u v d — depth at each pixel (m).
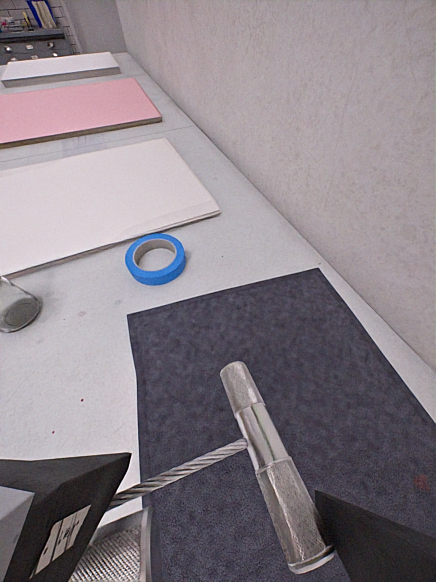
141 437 0.228
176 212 0.427
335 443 0.221
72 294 0.340
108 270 0.366
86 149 0.627
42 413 0.248
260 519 0.192
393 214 0.246
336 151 0.285
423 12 0.178
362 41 0.221
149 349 0.282
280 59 0.319
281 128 0.362
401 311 0.276
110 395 0.256
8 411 0.250
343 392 0.247
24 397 0.258
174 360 0.273
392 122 0.219
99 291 0.342
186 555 0.182
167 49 0.727
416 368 0.264
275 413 0.237
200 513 0.196
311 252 0.376
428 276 0.235
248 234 0.407
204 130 0.664
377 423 0.230
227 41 0.420
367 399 0.243
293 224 0.416
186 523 0.192
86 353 0.285
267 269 0.358
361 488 0.202
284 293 0.325
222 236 0.406
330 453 0.217
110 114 0.734
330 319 0.299
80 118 0.720
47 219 0.424
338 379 0.255
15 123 0.706
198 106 0.646
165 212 0.428
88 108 0.772
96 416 0.244
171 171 0.516
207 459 0.085
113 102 0.802
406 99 0.204
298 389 0.250
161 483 0.079
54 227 0.410
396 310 0.281
